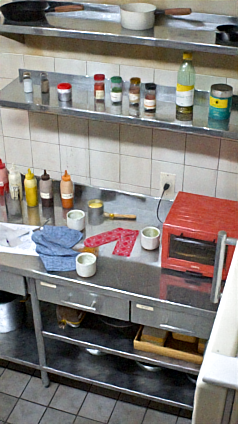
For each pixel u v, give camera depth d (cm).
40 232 251.8
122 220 270.4
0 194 287.9
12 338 293.2
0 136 283.7
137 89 230.6
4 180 283.2
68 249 251.3
